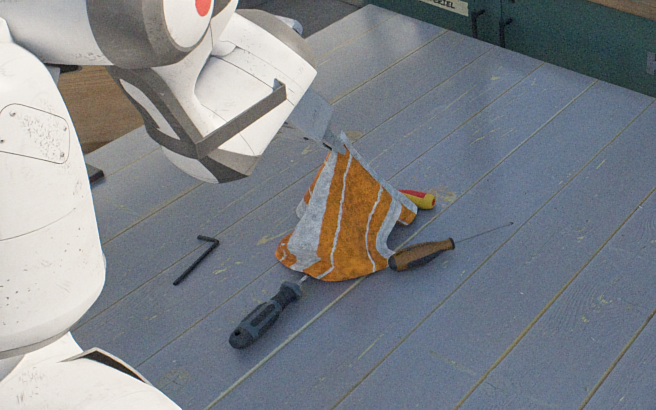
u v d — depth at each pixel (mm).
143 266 1355
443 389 1195
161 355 1226
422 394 1188
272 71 1002
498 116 1699
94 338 1245
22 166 590
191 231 1418
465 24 2130
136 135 1607
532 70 1834
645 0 1847
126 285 1324
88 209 649
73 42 618
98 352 732
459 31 2151
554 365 1234
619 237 1444
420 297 1324
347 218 1334
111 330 1257
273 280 1341
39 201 604
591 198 1519
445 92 1757
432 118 1685
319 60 1829
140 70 824
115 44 618
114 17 607
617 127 1687
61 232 623
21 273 611
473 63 1846
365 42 1893
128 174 1521
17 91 583
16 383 684
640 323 1300
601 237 1442
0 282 606
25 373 692
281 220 1445
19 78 587
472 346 1254
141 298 1305
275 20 1029
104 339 1245
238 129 978
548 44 2032
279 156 1576
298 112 1182
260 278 1343
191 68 850
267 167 1550
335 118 1672
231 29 1003
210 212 1454
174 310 1289
